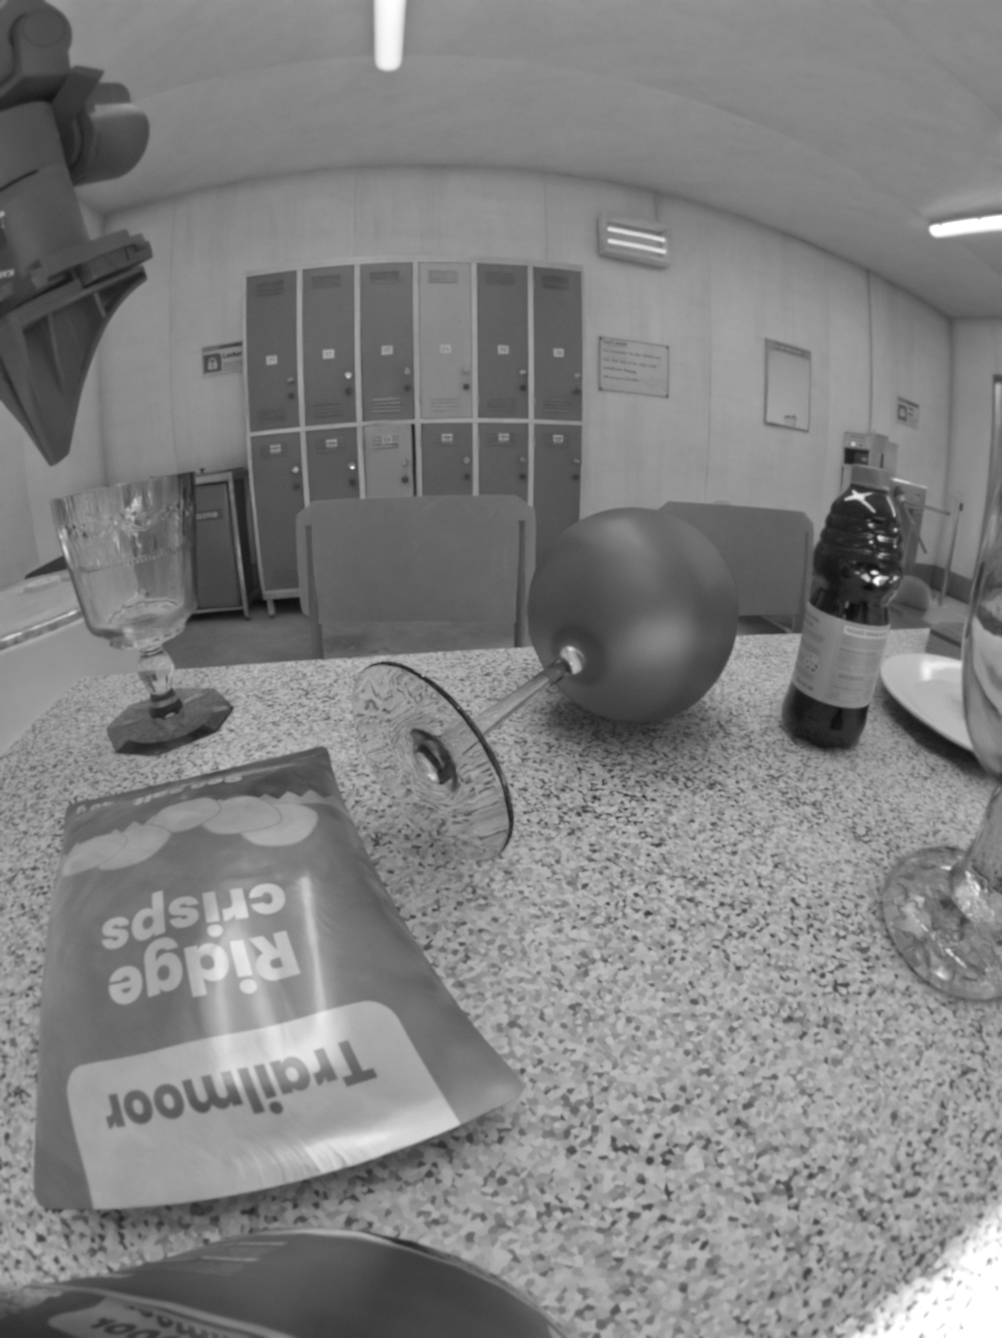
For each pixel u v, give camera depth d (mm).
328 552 813
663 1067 120
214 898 133
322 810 184
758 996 137
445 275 2203
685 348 2876
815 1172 75
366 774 265
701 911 176
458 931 175
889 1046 104
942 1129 68
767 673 370
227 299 2423
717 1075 114
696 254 2588
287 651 2398
